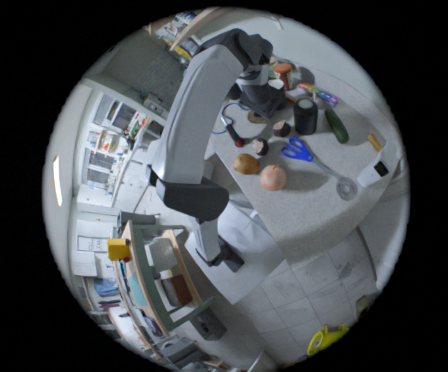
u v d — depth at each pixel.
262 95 0.193
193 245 0.559
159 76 1.434
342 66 0.108
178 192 0.119
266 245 0.380
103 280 1.479
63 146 0.623
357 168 0.214
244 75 0.139
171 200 0.116
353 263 0.594
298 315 0.715
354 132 0.218
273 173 0.289
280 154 0.358
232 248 0.446
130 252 0.988
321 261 0.798
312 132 0.296
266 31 0.178
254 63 0.106
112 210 2.729
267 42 0.099
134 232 1.125
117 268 1.802
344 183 0.234
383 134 0.130
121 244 0.967
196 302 1.184
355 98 0.167
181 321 0.756
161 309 0.741
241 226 0.445
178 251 1.510
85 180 1.935
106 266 1.842
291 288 0.874
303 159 0.307
